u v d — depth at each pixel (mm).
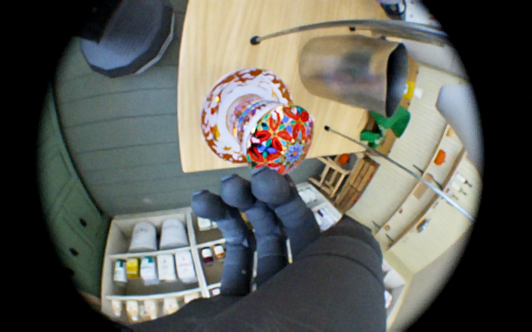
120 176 884
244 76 180
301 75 221
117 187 904
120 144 783
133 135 814
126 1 232
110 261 638
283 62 202
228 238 93
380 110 140
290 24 167
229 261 81
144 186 1047
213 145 212
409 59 848
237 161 244
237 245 91
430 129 1011
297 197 81
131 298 469
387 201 1645
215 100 182
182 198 1314
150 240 994
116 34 311
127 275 610
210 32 136
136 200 1062
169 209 1303
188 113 183
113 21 260
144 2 289
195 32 128
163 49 576
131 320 425
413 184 1279
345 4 166
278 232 92
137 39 389
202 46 143
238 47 163
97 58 314
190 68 152
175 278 775
